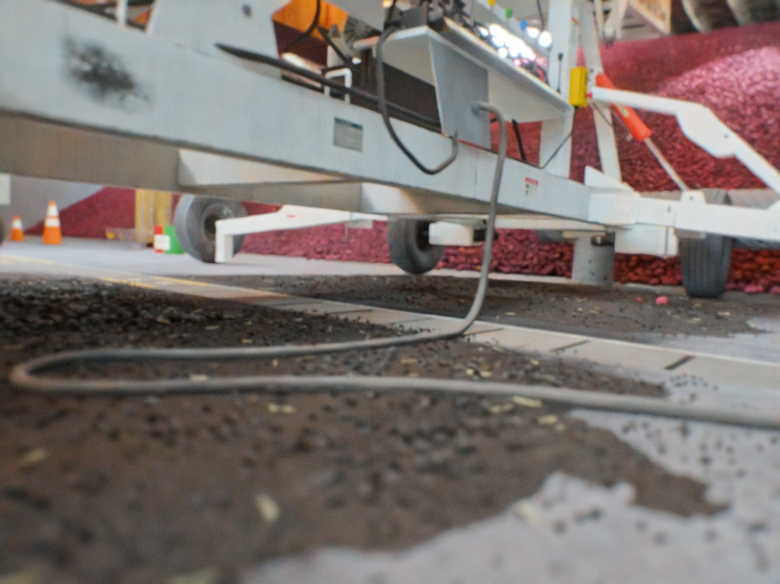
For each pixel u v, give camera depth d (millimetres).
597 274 5171
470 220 5001
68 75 1021
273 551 498
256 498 609
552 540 560
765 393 1227
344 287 3424
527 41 2780
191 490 617
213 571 472
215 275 4011
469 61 2110
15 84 955
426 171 1848
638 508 641
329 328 1791
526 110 2841
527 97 2597
